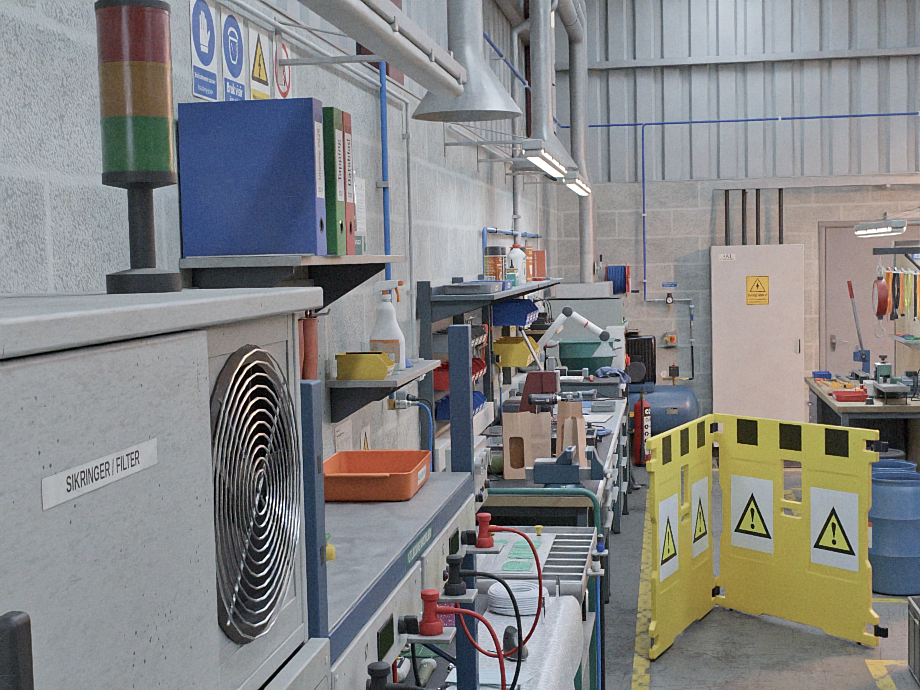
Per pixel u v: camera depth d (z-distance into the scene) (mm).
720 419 6761
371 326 4476
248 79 3184
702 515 6615
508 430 5629
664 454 6055
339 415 3915
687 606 6401
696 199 11970
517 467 5686
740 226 11928
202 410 1002
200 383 998
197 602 986
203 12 2872
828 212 11801
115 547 841
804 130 11891
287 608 1301
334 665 1468
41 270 2116
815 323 11890
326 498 2232
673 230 12022
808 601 6374
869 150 11818
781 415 11710
